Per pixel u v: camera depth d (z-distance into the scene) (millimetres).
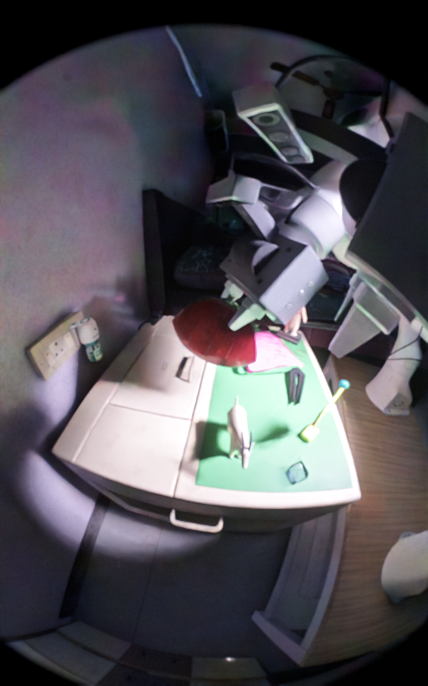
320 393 377
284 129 50
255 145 2030
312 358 483
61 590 205
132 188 494
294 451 275
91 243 413
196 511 285
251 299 218
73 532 376
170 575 408
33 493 274
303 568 324
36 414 322
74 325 383
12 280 219
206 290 823
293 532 451
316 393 377
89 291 464
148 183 579
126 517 576
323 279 178
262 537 529
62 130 122
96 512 510
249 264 191
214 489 233
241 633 199
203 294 797
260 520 303
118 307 634
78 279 408
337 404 554
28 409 299
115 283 584
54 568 235
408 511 200
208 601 327
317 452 269
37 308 300
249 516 267
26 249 227
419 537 106
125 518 572
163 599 324
